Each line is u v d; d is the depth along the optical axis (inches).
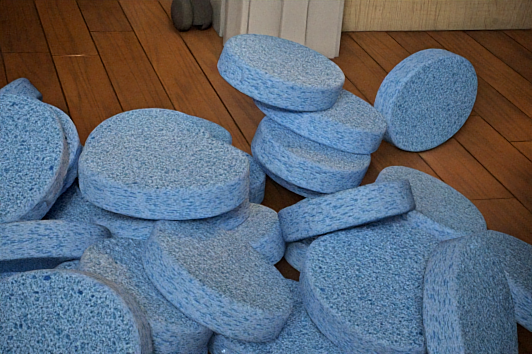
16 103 40.27
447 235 40.78
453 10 68.05
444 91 51.01
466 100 52.18
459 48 65.62
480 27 68.97
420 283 36.10
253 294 33.60
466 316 32.86
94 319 30.76
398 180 36.92
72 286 30.96
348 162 43.93
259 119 53.74
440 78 50.52
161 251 33.72
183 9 63.44
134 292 32.84
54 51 59.97
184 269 33.01
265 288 34.42
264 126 44.01
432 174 49.60
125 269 33.96
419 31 67.97
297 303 36.95
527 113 57.09
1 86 54.98
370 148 45.12
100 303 30.76
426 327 32.74
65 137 40.78
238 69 42.76
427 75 49.95
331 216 36.16
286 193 46.79
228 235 36.99
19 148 39.18
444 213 42.00
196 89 56.62
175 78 57.78
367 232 37.62
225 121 53.19
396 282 35.91
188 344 32.70
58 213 41.26
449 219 41.65
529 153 52.51
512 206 47.33
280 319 33.59
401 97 49.40
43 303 31.10
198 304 32.67
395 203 36.50
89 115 52.60
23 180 38.44
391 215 36.48
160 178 35.79
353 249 36.79
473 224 42.48
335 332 34.50
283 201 46.10
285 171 42.88
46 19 64.62
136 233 38.35
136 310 31.08
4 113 40.04
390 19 67.23
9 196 38.10
